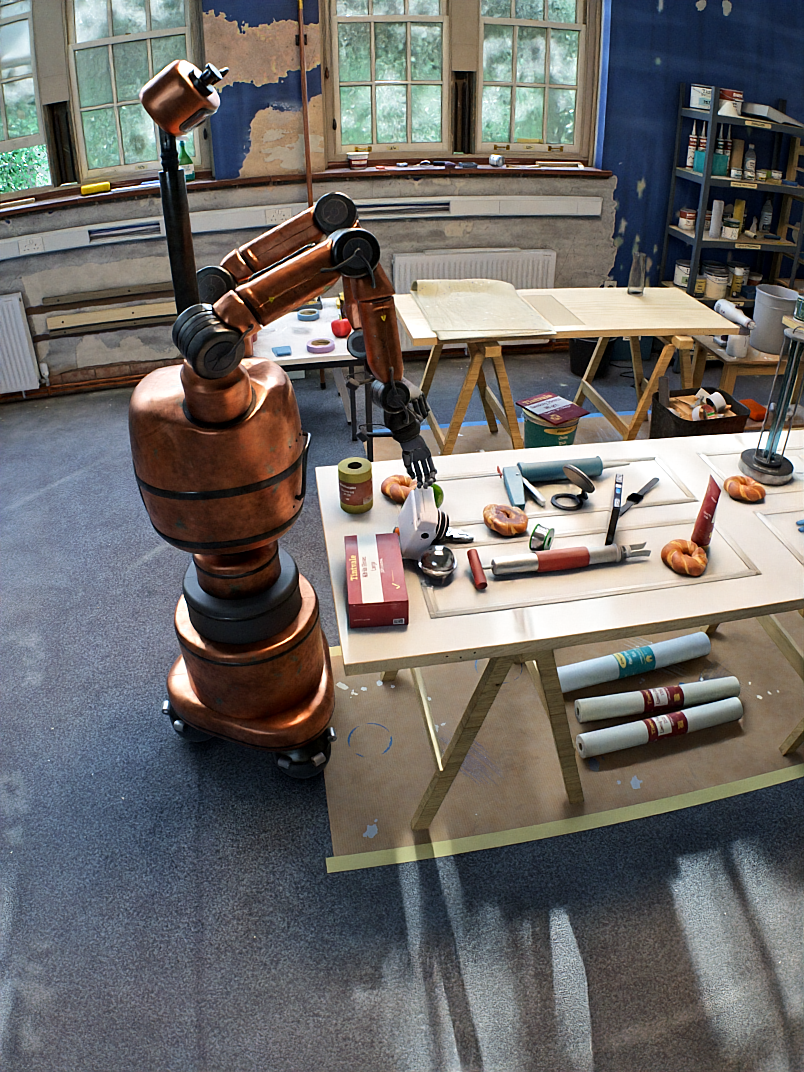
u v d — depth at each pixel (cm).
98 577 282.8
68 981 152.1
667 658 233.9
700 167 388.3
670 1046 138.6
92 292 398.3
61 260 385.8
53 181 371.3
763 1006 143.2
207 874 179.5
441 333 285.4
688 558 157.6
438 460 201.5
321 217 152.0
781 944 156.0
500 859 183.0
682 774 202.5
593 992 151.7
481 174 396.6
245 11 325.1
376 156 396.9
